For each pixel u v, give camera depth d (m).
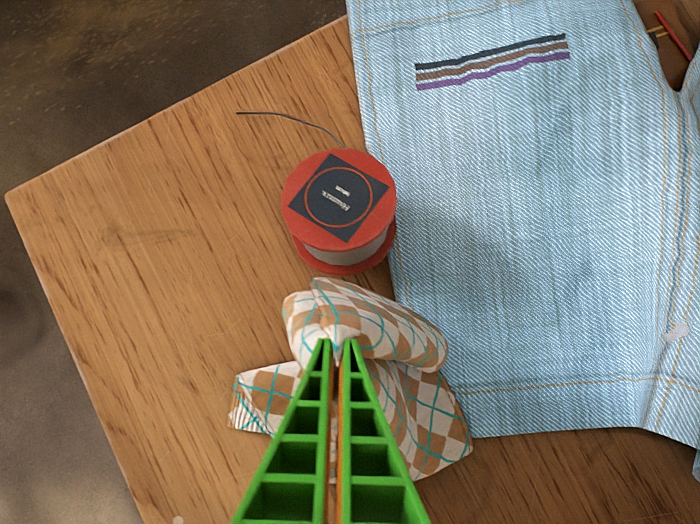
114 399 0.290
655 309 0.250
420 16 0.299
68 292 0.298
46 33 1.160
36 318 1.089
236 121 0.303
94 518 1.036
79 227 0.302
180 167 0.302
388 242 0.276
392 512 0.131
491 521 0.269
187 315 0.292
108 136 1.123
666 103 0.260
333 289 0.227
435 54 0.295
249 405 0.282
